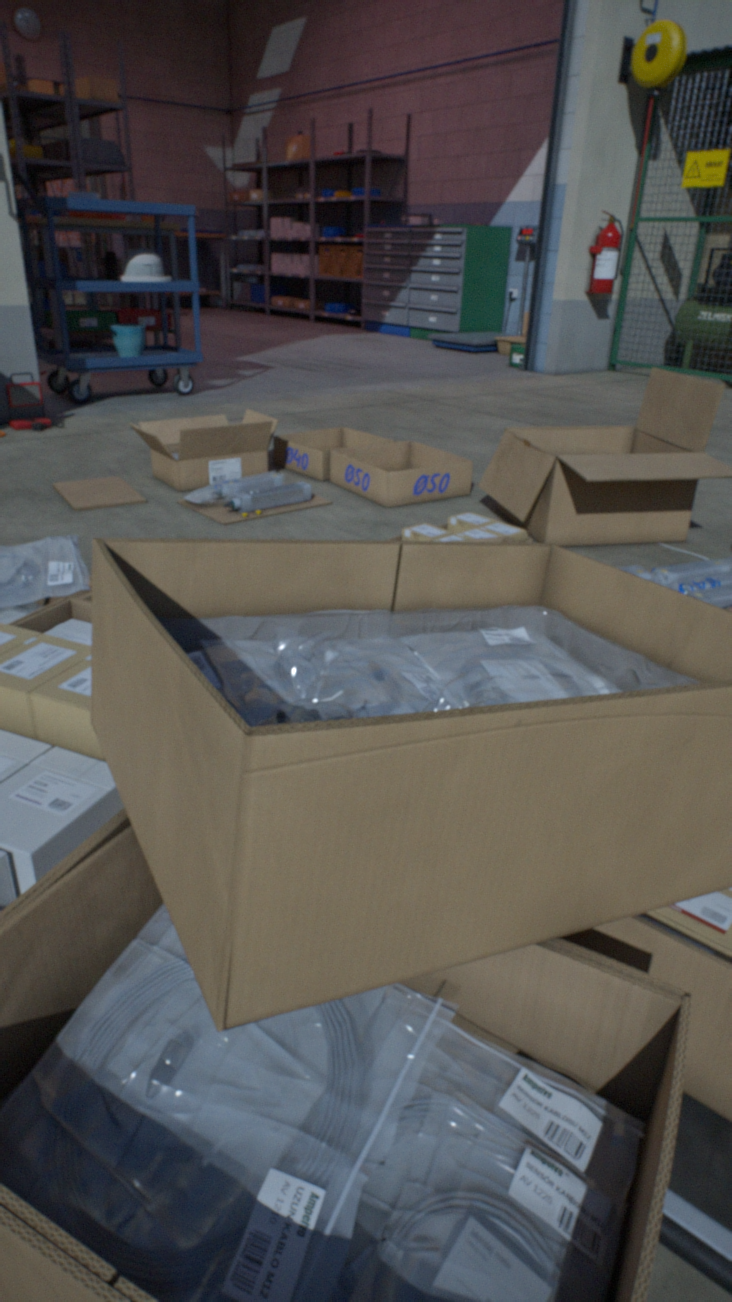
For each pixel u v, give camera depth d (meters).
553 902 0.530
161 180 10.283
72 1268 0.364
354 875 0.439
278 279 10.554
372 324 8.414
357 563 0.815
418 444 3.035
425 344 7.489
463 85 7.428
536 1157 0.485
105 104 5.600
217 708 0.409
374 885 0.449
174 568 0.727
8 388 3.557
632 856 0.552
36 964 0.574
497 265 7.426
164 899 0.526
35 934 0.567
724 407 4.745
